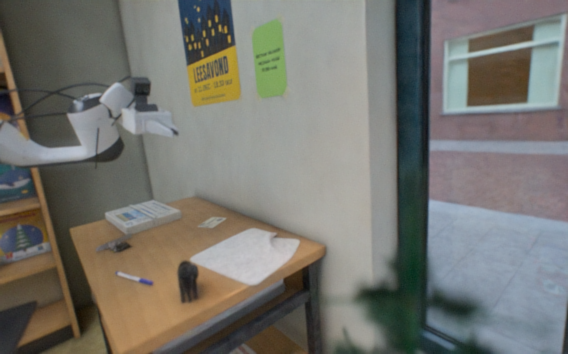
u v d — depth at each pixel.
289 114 0.867
